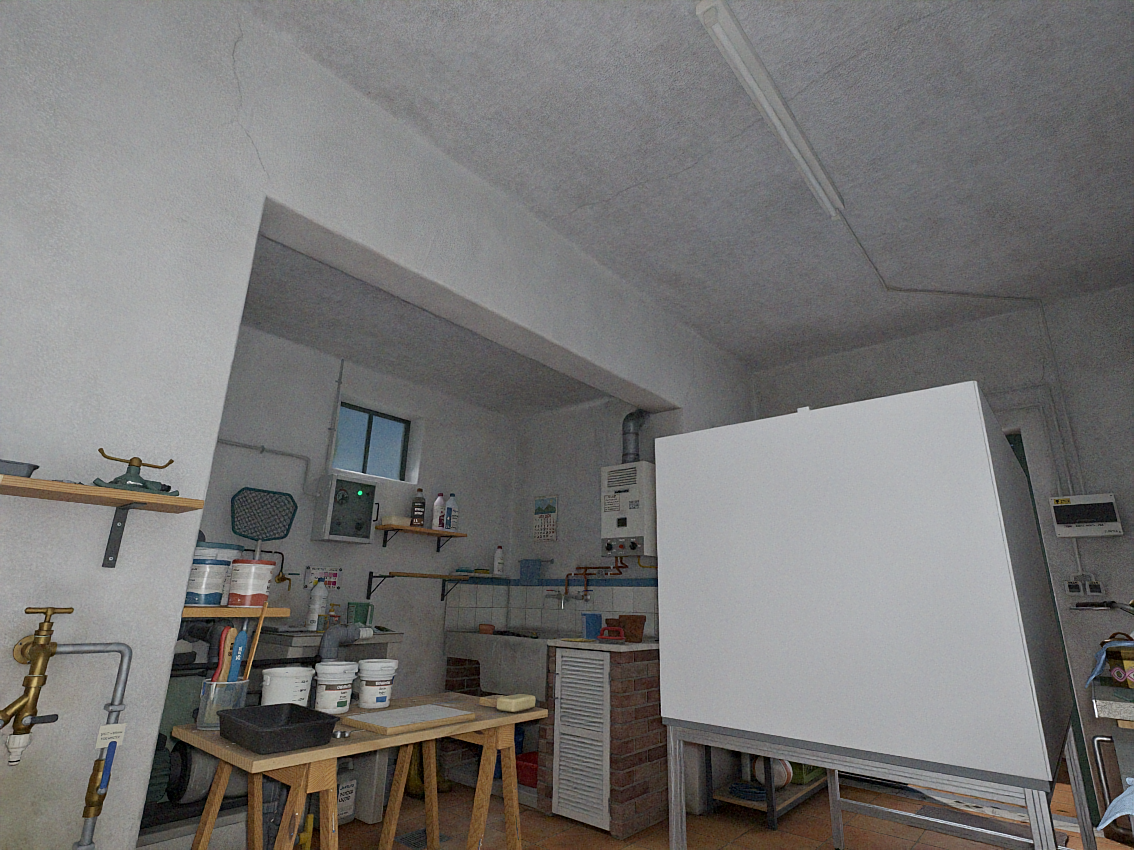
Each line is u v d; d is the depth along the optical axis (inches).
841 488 64.79
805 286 134.60
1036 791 49.76
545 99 85.97
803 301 141.31
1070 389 133.58
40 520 51.02
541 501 169.95
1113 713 44.40
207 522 113.90
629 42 76.88
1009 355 142.76
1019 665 51.61
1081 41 75.38
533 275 109.43
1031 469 134.79
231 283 67.03
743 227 113.98
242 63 72.55
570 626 152.45
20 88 55.18
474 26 75.29
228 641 57.29
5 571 48.86
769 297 139.79
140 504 51.97
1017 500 73.94
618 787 110.16
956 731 53.41
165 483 58.67
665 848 104.21
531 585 160.83
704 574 73.05
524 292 106.61
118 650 52.40
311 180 77.13
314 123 79.00
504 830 110.47
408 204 89.16
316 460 132.77
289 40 77.49
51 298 54.30
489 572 166.38
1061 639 129.83
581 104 86.71
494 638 138.64
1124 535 122.27
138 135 62.20
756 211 109.38
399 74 82.53
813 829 114.78
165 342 60.85
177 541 58.66
